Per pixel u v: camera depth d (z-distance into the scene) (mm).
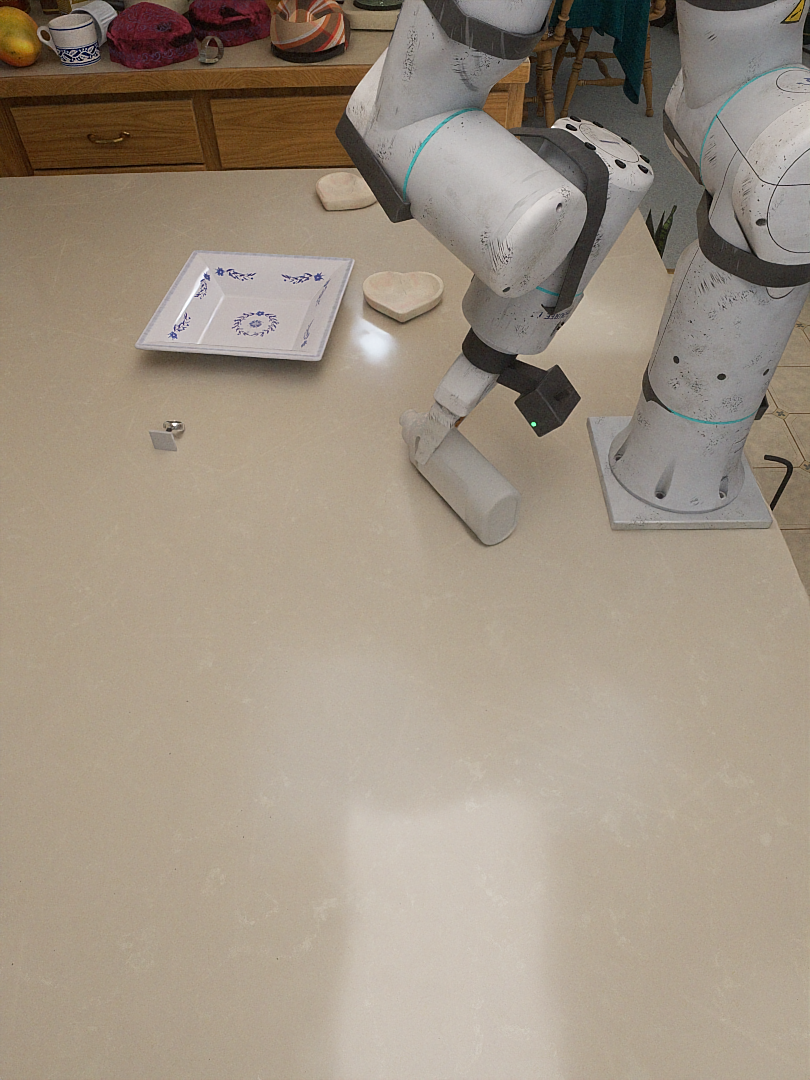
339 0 1953
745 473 894
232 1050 537
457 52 532
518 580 813
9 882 614
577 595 799
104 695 727
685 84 643
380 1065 531
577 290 687
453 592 803
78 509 887
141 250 1278
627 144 641
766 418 2228
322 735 698
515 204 555
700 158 648
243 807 655
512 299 688
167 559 837
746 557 830
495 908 599
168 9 1627
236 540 853
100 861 625
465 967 572
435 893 607
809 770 670
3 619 786
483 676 737
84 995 560
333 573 821
